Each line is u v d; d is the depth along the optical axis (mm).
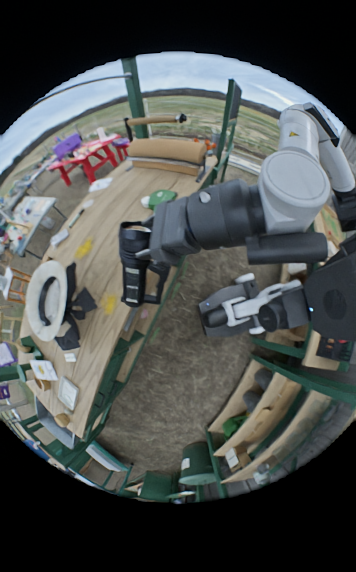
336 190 121
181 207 173
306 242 90
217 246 160
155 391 1068
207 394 1045
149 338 1233
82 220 561
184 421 938
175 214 180
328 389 192
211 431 865
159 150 513
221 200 119
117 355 563
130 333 766
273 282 1353
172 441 821
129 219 541
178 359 1170
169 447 776
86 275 474
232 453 362
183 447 774
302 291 324
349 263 118
